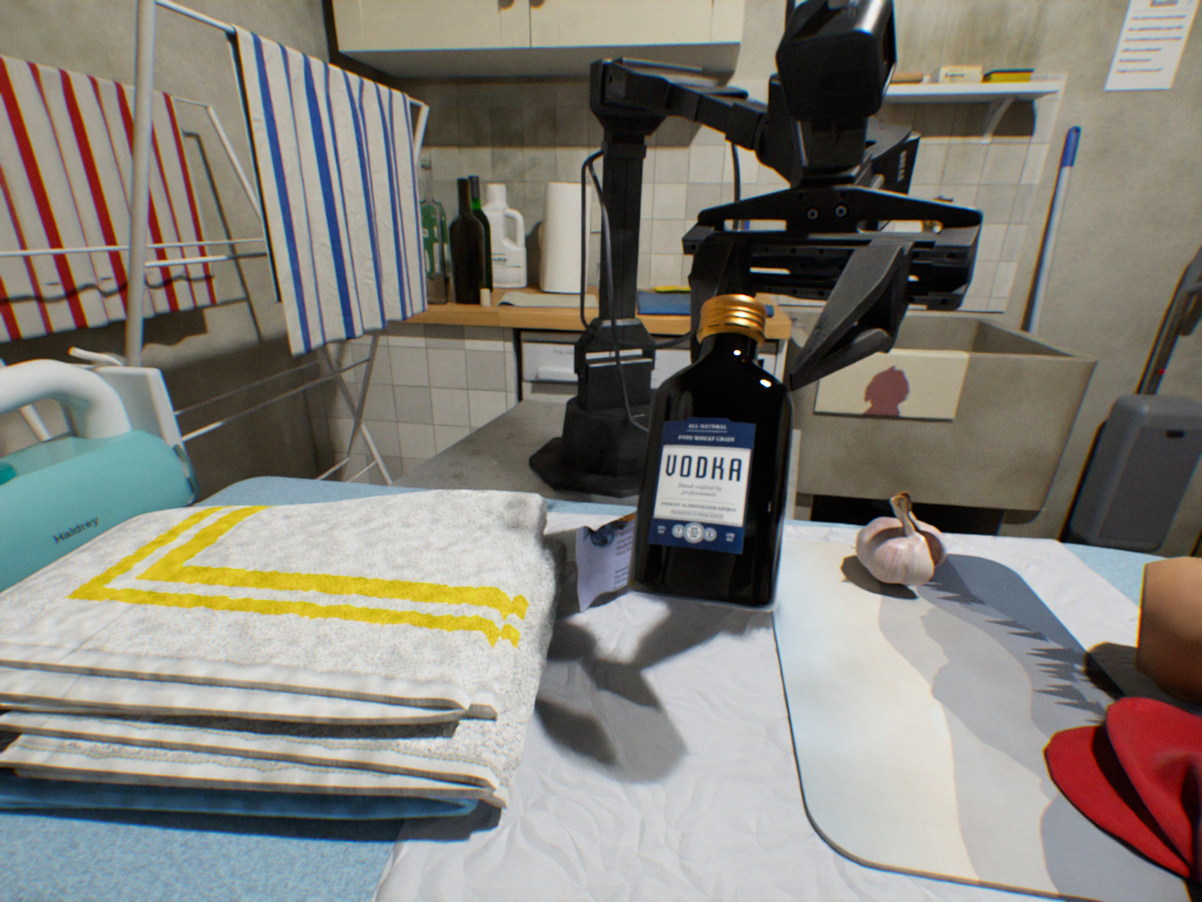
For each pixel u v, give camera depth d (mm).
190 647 285
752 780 278
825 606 397
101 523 471
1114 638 376
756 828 256
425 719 254
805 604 398
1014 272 1776
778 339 1392
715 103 500
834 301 281
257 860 242
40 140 864
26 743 259
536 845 248
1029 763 285
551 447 846
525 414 1011
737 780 278
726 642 367
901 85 1541
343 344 1554
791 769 284
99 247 885
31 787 260
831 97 304
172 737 257
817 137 328
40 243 885
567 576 430
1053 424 1356
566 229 1663
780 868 241
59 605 313
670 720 310
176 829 253
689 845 249
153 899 228
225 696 263
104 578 336
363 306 945
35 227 877
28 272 866
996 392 1349
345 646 287
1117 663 355
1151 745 290
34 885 233
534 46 1488
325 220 836
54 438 507
